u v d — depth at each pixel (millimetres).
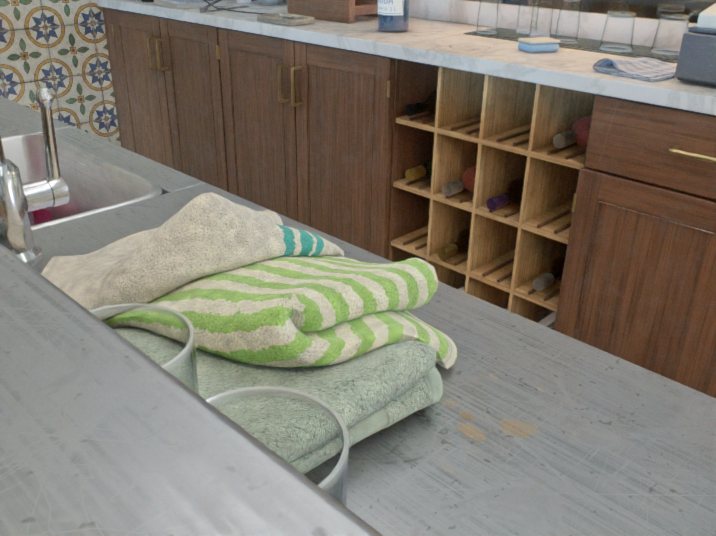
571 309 1710
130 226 712
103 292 484
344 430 389
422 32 2042
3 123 1064
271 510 133
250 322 408
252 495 137
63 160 979
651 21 1829
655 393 469
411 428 433
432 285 501
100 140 989
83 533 127
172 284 478
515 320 554
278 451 365
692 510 375
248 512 133
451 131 1838
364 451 413
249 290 450
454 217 2066
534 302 1817
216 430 154
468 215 2118
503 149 1740
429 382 440
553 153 1670
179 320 448
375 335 433
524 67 1579
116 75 2972
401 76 1922
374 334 434
